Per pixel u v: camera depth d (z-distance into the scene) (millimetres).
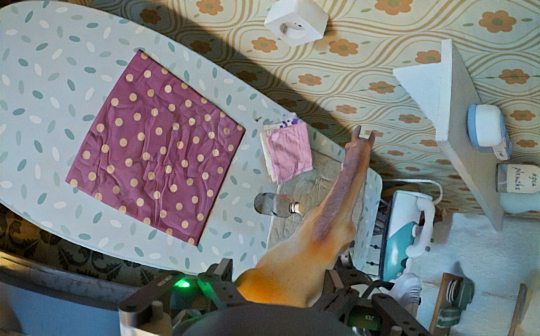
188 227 482
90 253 1084
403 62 504
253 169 575
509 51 376
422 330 129
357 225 824
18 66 261
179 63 452
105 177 380
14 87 262
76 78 333
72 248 1023
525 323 1051
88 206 363
